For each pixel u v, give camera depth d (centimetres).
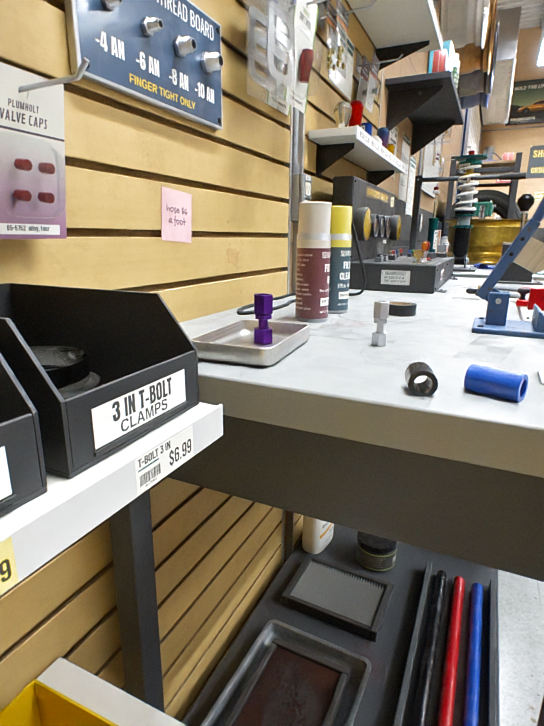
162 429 32.9
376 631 98.4
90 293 39.5
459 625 101.0
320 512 50.2
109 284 58.4
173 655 83.6
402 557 125.4
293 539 137.2
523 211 137.9
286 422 42.3
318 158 117.6
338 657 94.1
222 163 78.4
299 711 81.8
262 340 56.1
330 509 49.5
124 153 58.0
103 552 63.5
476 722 80.7
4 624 50.5
